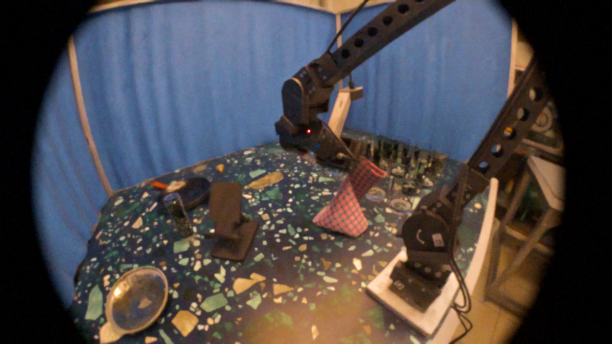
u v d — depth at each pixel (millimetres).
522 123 112
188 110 867
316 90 291
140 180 816
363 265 385
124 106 656
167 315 271
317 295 331
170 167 895
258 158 983
